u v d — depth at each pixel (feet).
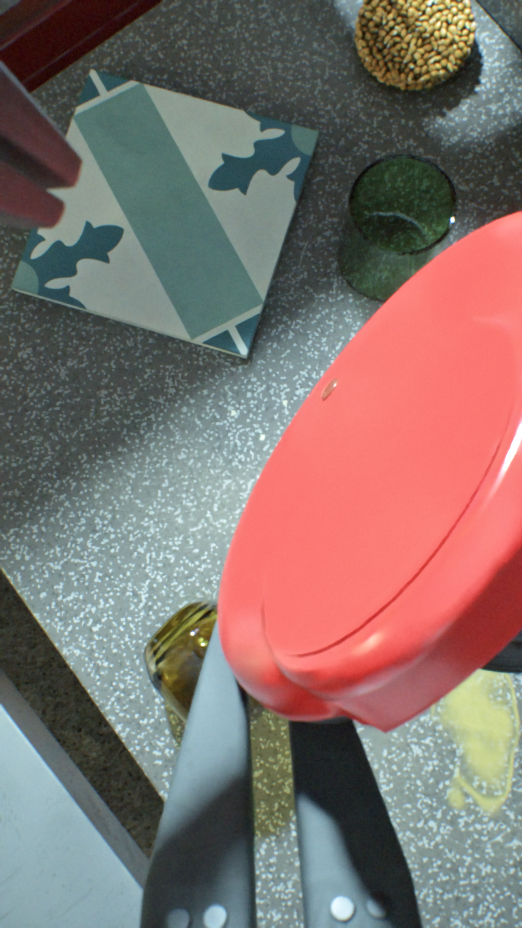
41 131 0.348
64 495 1.964
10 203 0.345
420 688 0.379
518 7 1.992
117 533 1.947
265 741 1.870
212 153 2.040
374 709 0.395
